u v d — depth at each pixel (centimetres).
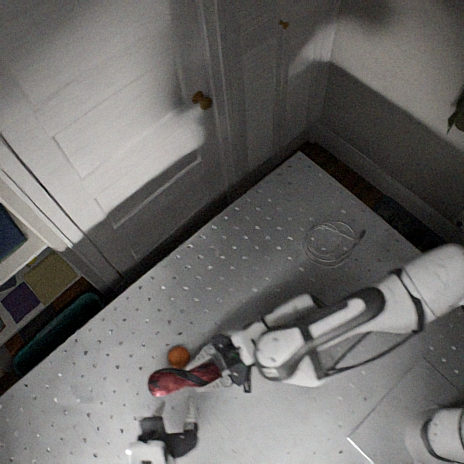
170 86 135.9
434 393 109.6
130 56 113.2
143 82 125.5
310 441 105.8
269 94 187.9
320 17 171.5
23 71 92.9
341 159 250.2
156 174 165.0
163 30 115.3
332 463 103.4
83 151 126.4
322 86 213.7
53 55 96.0
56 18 90.0
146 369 113.6
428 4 139.9
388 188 234.8
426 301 64.2
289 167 143.4
